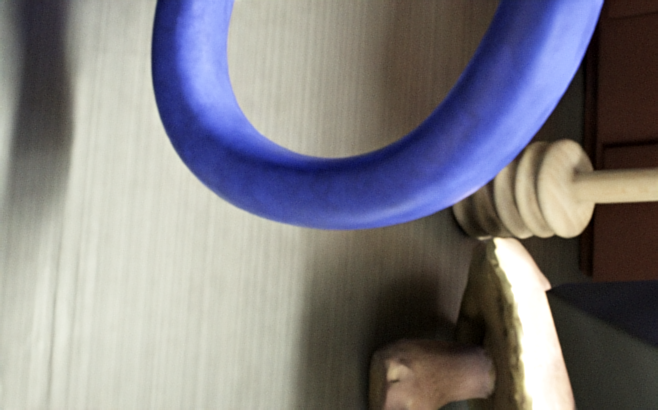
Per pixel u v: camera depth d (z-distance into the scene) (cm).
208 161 19.9
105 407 22.4
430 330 29.0
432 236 29.2
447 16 29.9
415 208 17.8
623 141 32.6
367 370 27.4
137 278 23.1
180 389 23.7
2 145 21.1
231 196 19.7
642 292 8.1
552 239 32.7
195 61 20.4
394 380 25.9
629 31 32.9
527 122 16.8
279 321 25.6
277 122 25.8
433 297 29.2
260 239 25.3
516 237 31.6
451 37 30.0
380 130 28.0
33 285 21.4
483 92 16.7
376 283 27.8
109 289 22.6
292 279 25.9
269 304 25.4
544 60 16.3
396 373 25.9
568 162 28.5
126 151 23.0
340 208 18.3
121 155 22.9
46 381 21.5
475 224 29.8
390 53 28.4
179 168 23.9
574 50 16.4
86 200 22.3
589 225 33.4
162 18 20.5
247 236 25.1
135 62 23.2
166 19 20.4
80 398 22.0
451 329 29.6
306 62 26.4
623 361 7.5
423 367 26.0
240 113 20.6
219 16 20.5
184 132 20.2
